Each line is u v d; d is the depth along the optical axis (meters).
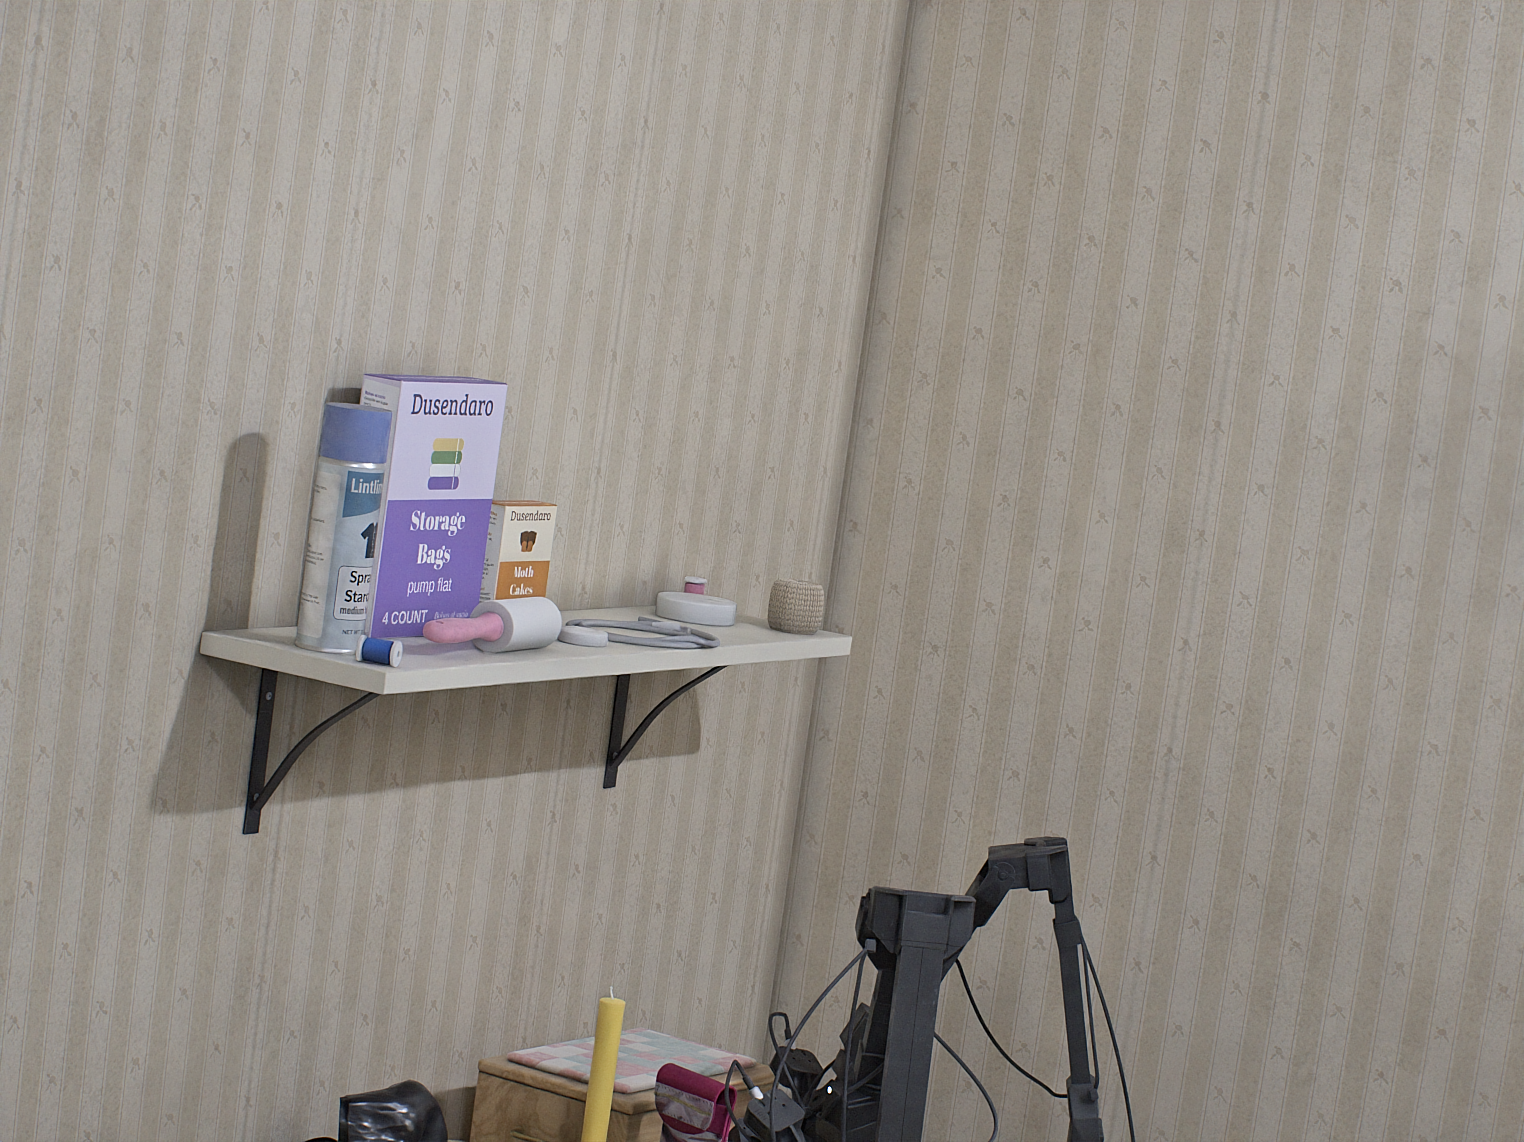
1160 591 4.761
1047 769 4.838
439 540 4.060
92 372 3.666
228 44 3.756
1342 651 4.650
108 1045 3.856
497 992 4.463
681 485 4.626
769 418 4.777
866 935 3.837
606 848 4.617
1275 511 4.687
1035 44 4.822
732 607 4.508
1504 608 4.553
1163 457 4.755
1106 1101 4.809
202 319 3.796
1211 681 4.731
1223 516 4.719
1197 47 4.720
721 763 4.817
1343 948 4.657
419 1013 4.331
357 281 4.005
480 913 4.405
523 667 3.981
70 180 3.591
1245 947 4.717
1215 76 4.710
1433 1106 4.606
